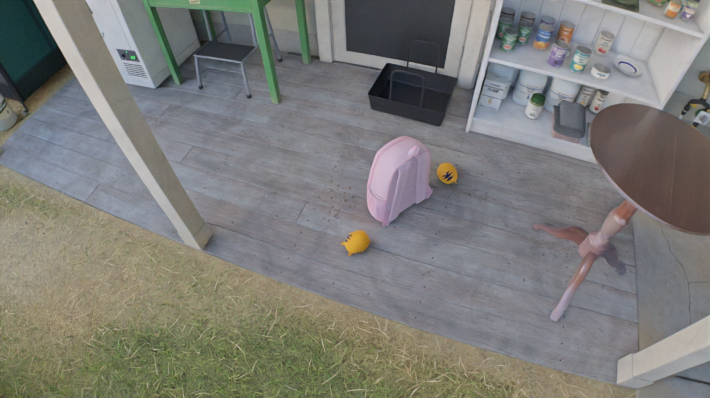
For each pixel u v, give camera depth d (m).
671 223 0.838
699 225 0.828
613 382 1.253
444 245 1.663
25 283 1.598
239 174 1.962
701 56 1.579
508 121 1.976
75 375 1.341
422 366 1.347
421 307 1.495
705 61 1.585
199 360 1.396
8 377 1.316
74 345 1.420
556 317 1.408
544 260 1.593
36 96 2.565
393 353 1.397
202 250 1.691
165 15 2.302
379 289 1.550
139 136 1.158
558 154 1.974
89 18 0.852
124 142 1.149
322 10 2.260
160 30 2.155
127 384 1.330
